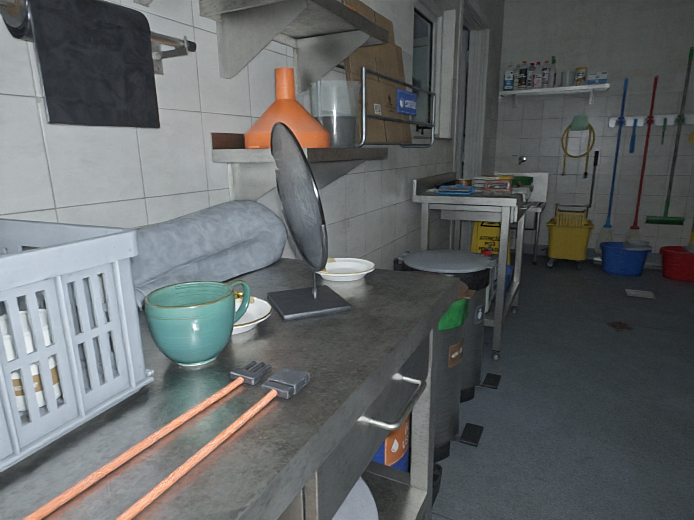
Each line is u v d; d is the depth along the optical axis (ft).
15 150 2.281
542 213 14.889
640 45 12.727
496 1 12.873
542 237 15.056
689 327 8.990
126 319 1.413
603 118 13.520
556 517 4.425
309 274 2.951
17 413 1.159
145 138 2.954
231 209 3.020
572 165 14.175
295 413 1.389
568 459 5.244
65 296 1.250
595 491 4.751
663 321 9.317
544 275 12.799
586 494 4.712
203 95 3.366
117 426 1.336
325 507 1.622
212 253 2.711
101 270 1.345
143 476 1.128
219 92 3.510
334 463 1.654
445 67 9.537
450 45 9.395
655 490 4.752
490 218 8.303
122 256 1.378
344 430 1.467
